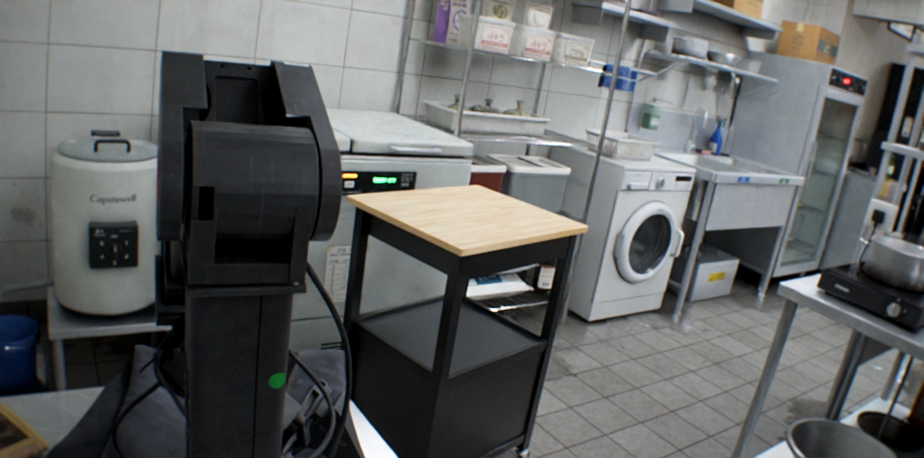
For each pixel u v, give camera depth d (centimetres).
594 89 370.4
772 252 421.3
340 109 272.7
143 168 187.3
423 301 210.5
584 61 295.7
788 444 183.3
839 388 215.2
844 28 452.9
